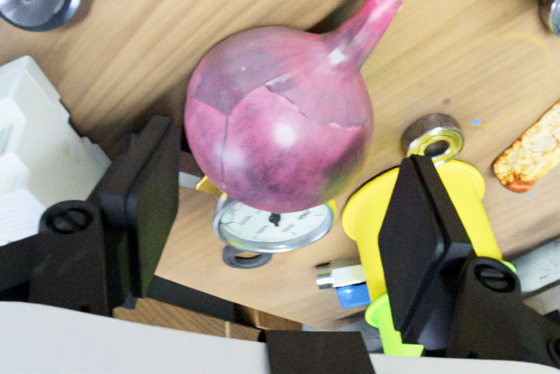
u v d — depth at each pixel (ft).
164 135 0.344
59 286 0.203
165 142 0.335
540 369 0.169
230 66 0.468
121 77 0.621
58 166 0.600
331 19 0.578
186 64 0.618
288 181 0.477
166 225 0.373
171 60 0.609
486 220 0.832
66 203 0.260
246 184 0.492
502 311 0.230
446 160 0.802
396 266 0.352
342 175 0.500
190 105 0.500
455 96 0.717
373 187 0.869
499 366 0.169
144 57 0.598
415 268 0.308
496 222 1.113
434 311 0.276
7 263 0.230
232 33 0.583
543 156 0.755
